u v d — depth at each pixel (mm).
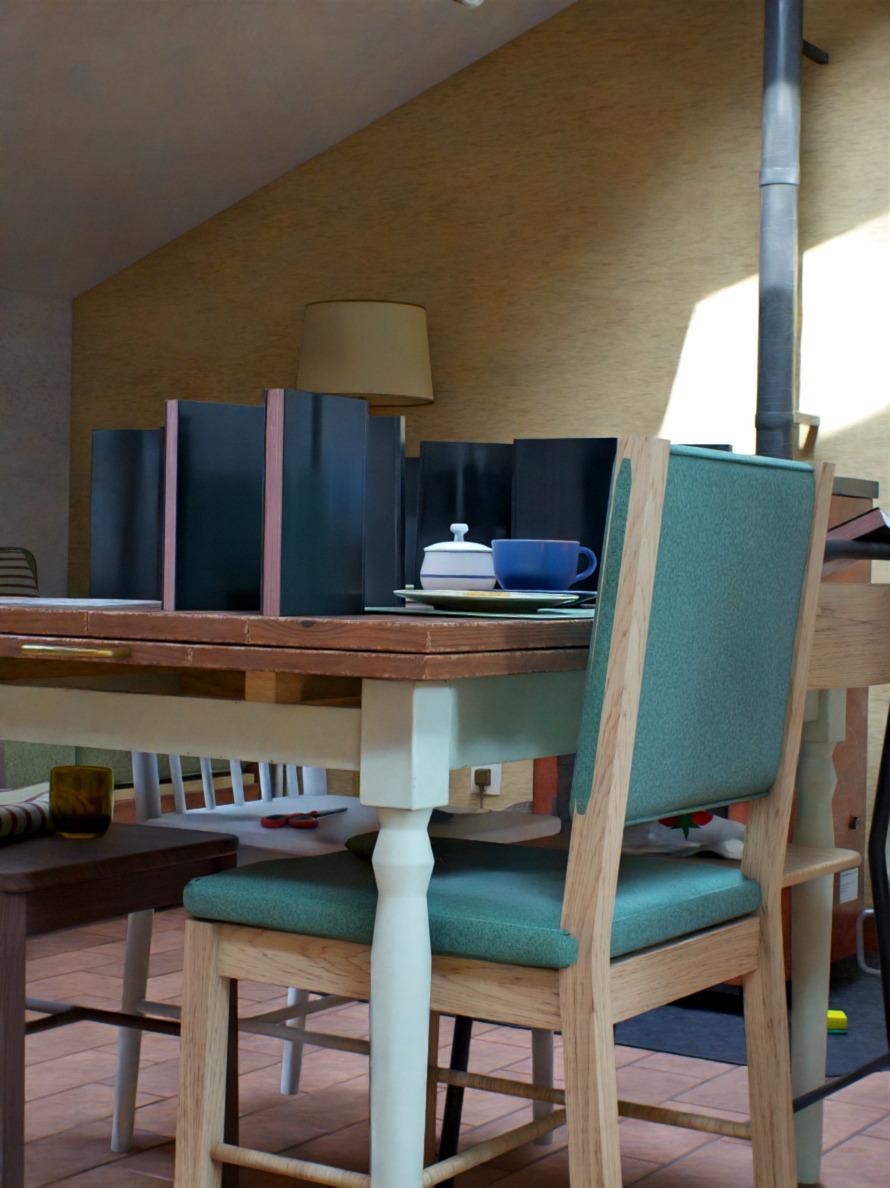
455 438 4843
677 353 4515
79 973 3870
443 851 2228
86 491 5506
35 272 5283
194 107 4623
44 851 2356
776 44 4103
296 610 1866
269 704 1893
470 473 2605
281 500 1844
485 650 1814
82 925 4381
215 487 2021
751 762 2039
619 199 4595
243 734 1910
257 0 4228
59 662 2177
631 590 1765
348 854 2201
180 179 4981
